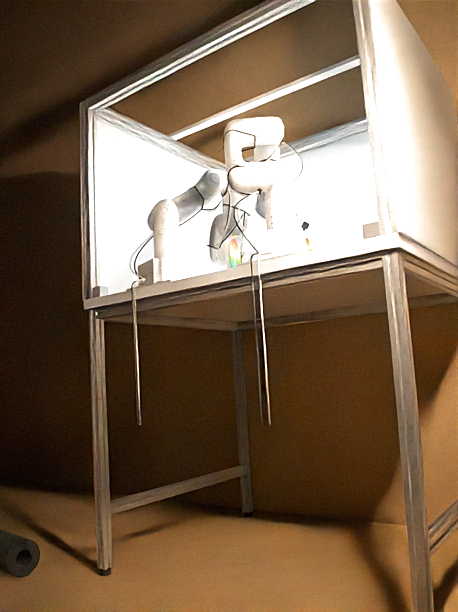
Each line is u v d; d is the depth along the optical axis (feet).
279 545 5.993
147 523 7.333
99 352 5.623
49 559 5.897
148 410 9.249
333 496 7.040
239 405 7.602
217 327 7.308
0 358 12.334
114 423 9.763
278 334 7.743
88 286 5.706
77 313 10.649
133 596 4.716
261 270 4.356
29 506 8.802
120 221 6.279
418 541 3.485
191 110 9.112
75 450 10.409
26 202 12.106
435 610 4.012
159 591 4.809
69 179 11.140
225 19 8.782
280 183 4.591
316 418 7.277
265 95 6.139
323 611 4.169
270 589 4.708
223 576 5.111
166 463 8.910
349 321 7.079
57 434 10.798
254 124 4.978
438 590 4.390
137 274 5.281
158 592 4.785
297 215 5.464
